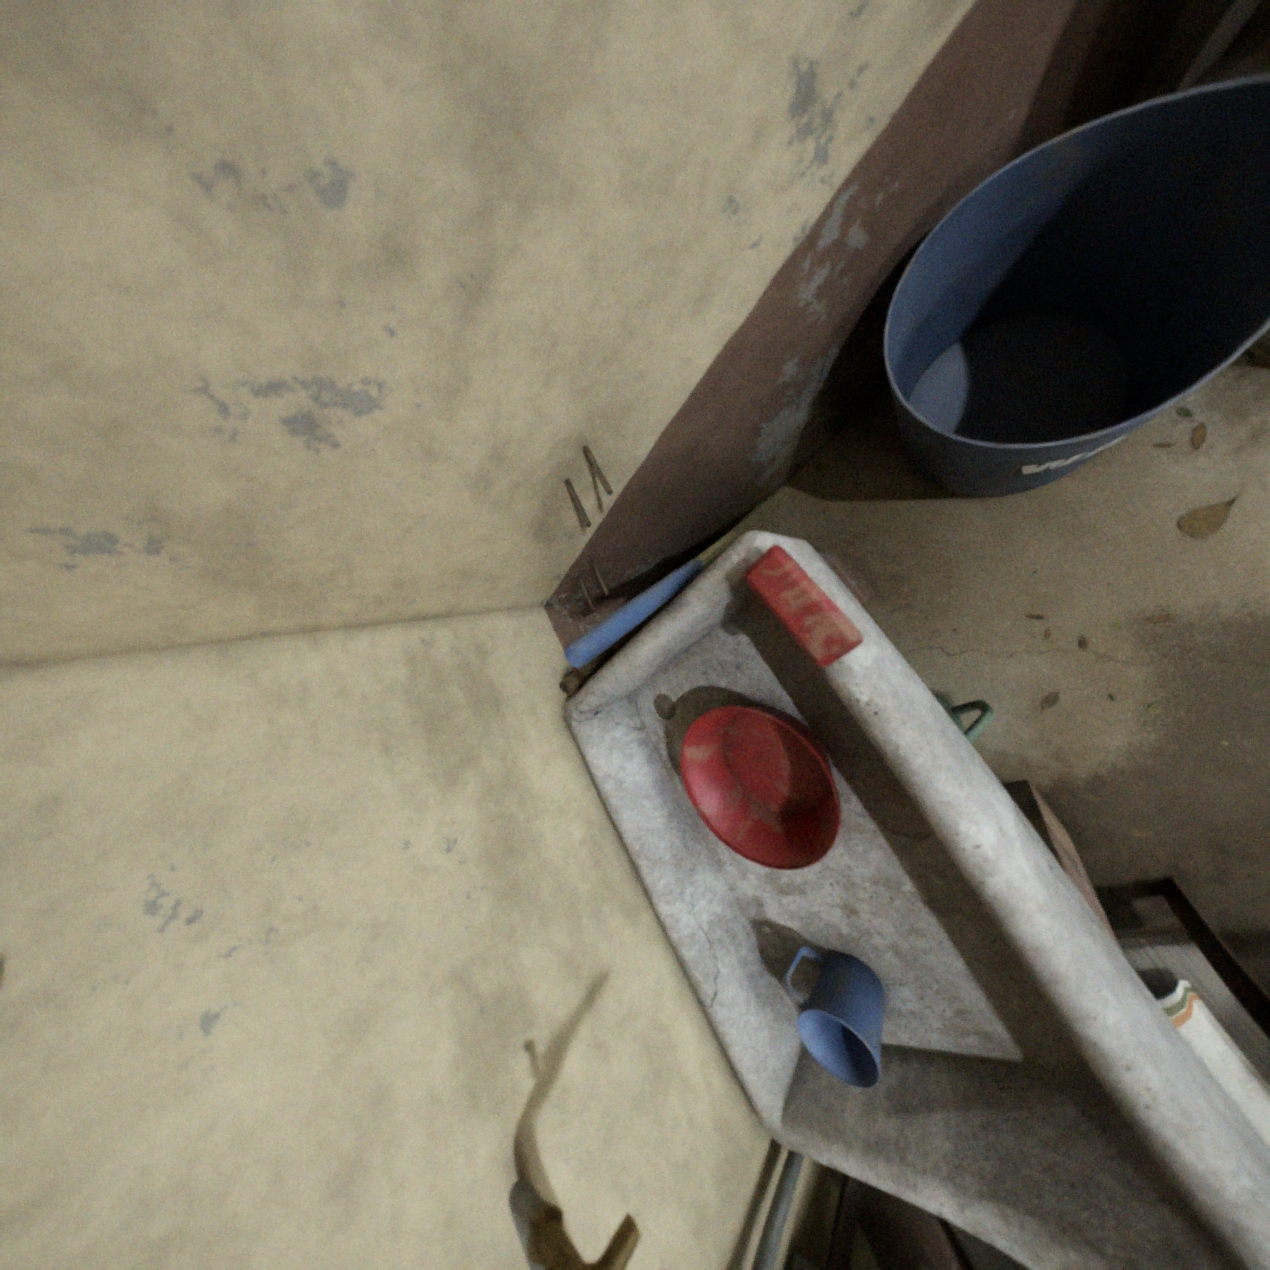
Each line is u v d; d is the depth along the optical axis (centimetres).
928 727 34.8
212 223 20.0
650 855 63.0
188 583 39.1
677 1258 36.6
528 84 21.7
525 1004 45.4
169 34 14.5
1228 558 50.6
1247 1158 21.9
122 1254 22.2
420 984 40.9
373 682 58.7
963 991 41.7
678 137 28.0
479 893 50.3
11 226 16.2
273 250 22.5
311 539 43.5
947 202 45.7
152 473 29.0
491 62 20.1
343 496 41.2
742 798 61.6
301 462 35.5
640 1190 39.1
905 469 83.6
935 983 44.0
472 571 66.0
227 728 44.1
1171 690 56.8
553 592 89.2
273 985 34.0
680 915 59.3
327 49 16.9
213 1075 28.2
